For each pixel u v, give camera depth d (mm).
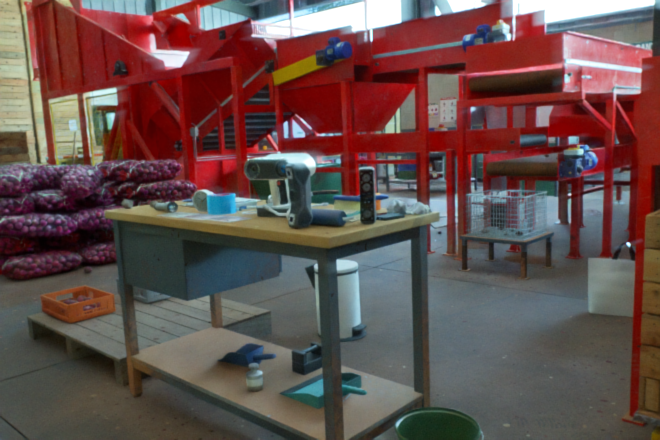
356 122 6373
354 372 2493
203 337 3019
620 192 8531
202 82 7201
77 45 8746
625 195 9466
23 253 5707
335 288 1851
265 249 2019
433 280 4765
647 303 2065
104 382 3038
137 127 8351
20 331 3941
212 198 2387
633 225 5723
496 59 4886
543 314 3792
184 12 10288
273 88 6675
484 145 5356
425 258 2199
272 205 2288
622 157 5919
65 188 5744
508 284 4541
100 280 5301
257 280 2671
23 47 11612
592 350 3160
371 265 5398
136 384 2834
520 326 3588
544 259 5225
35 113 11917
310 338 3550
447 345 3332
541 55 4629
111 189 6790
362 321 3822
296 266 5500
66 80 9218
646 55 5951
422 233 2173
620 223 6956
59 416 2680
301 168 1911
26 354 3499
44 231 5486
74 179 5792
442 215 8254
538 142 5424
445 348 3288
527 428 2384
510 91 5474
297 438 2048
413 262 2203
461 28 5327
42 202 5896
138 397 2841
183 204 2774
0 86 11391
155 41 11132
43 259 5493
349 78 5931
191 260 2410
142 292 4039
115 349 3096
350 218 1926
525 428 2384
